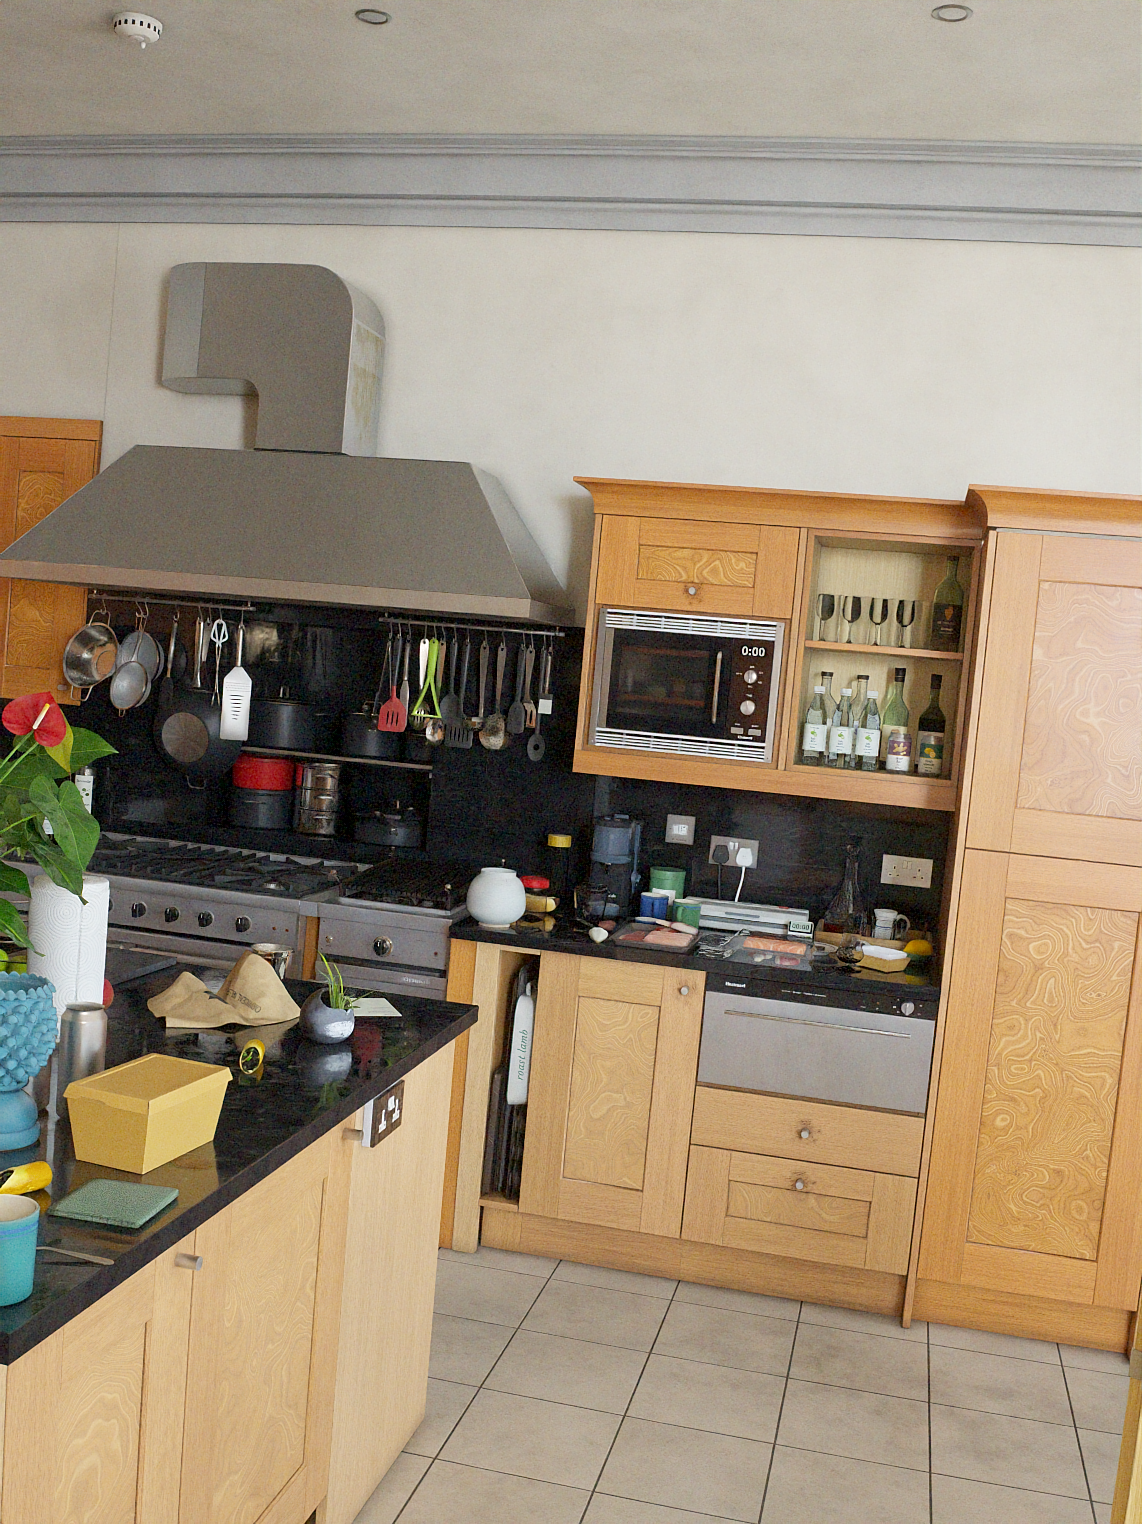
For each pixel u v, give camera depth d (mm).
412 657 5185
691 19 3537
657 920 4223
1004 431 4389
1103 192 4252
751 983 3939
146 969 3173
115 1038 2658
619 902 4492
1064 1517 3013
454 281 4740
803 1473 3115
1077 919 3754
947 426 4425
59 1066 2184
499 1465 3047
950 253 4399
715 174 4486
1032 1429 3384
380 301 4798
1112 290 4302
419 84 4102
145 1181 1976
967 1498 3062
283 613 4899
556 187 4615
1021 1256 3815
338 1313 2601
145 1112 1971
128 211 4965
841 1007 3905
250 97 4303
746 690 4234
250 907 4317
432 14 3635
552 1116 4077
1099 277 4309
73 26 3870
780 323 4520
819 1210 3934
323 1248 2496
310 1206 2439
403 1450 3072
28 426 5077
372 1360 2816
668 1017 3993
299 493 4478
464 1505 2886
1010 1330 3894
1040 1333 3877
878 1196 3890
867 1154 3891
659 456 4621
